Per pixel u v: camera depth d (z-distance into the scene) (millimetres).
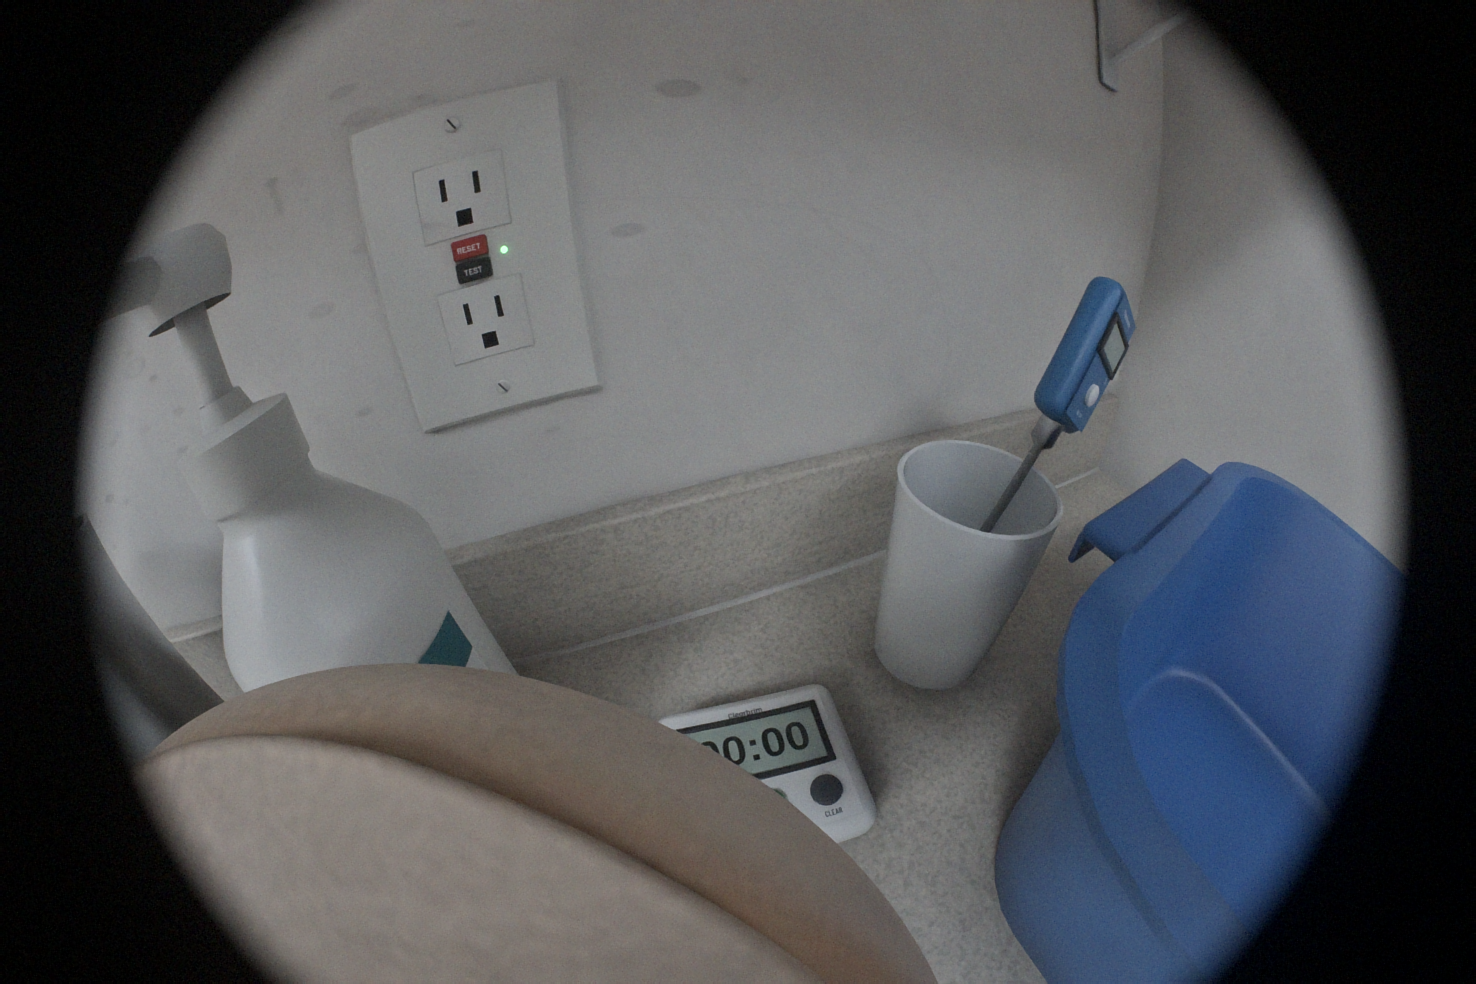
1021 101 158
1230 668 150
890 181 170
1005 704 191
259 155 70
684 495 216
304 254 101
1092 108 166
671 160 140
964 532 143
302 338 117
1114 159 193
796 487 231
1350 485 128
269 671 63
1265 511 129
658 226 153
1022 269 222
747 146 145
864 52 130
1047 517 161
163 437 94
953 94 150
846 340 211
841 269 189
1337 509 141
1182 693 165
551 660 229
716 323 185
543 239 136
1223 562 147
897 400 244
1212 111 135
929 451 193
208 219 69
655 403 195
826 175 161
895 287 203
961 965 99
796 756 158
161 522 107
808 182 161
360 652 78
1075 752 60
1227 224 174
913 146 162
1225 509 119
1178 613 141
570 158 127
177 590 125
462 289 134
